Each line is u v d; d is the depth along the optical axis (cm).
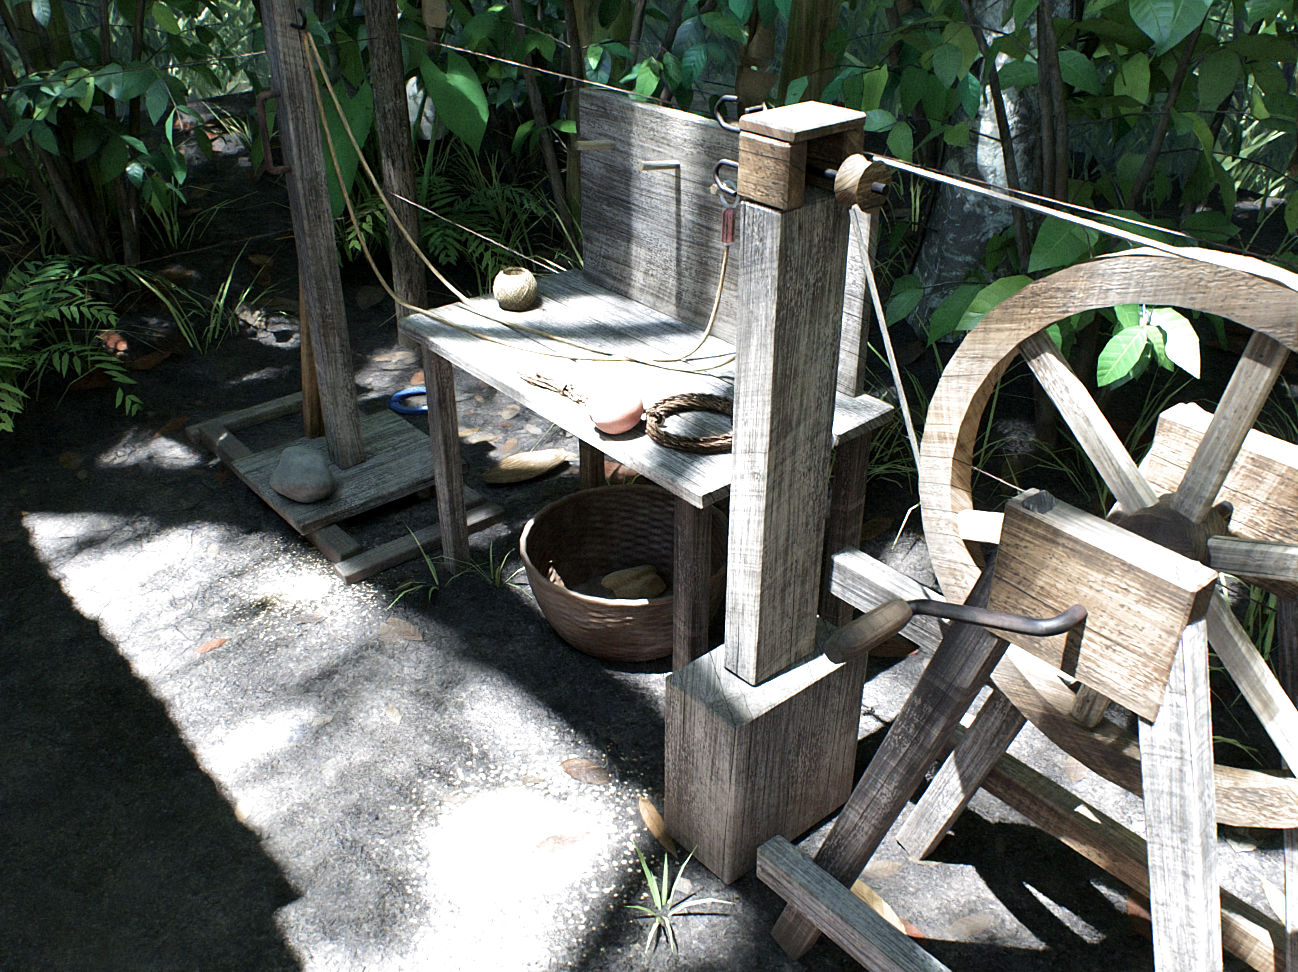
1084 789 182.1
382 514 252.4
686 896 164.9
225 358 312.8
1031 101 250.6
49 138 270.0
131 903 163.5
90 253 315.6
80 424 284.9
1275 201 300.5
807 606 158.1
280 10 207.2
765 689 157.5
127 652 212.0
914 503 240.6
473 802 180.5
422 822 177.0
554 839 173.8
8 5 429.5
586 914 162.3
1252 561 101.4
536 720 196.5
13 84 292.6
